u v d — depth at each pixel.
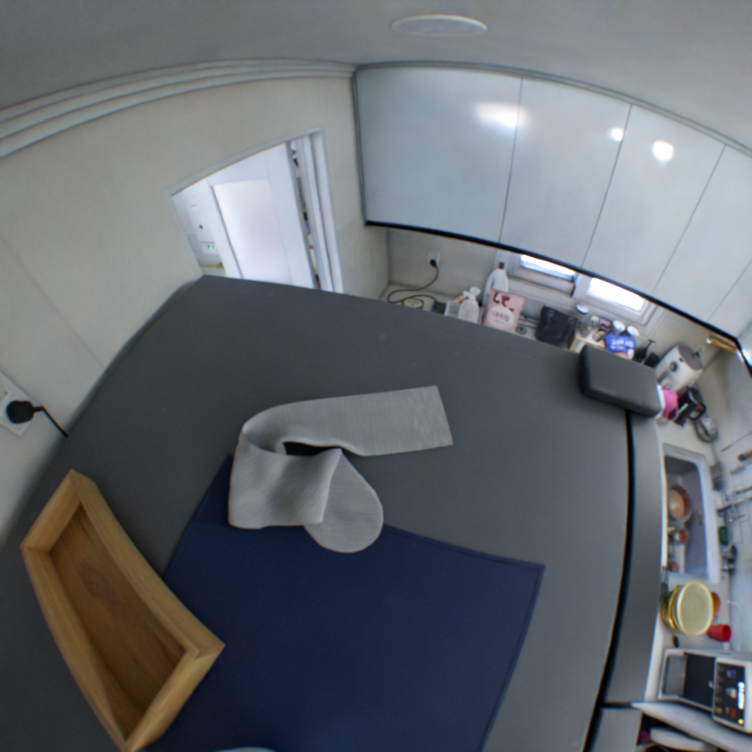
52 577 0.182
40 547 0.198
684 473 1.233
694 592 0.633
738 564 0.663
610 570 0.217
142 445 0.333
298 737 0.139
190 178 0.494
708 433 1.183
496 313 1.659
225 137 0.519
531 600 0.215
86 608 0.179
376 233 1.624
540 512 0.272
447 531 0.271
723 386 1.140
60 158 0.223
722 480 0.978
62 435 0.362
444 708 0.157
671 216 0.731
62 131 0.203
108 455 0.321
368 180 1.217
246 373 0.402
